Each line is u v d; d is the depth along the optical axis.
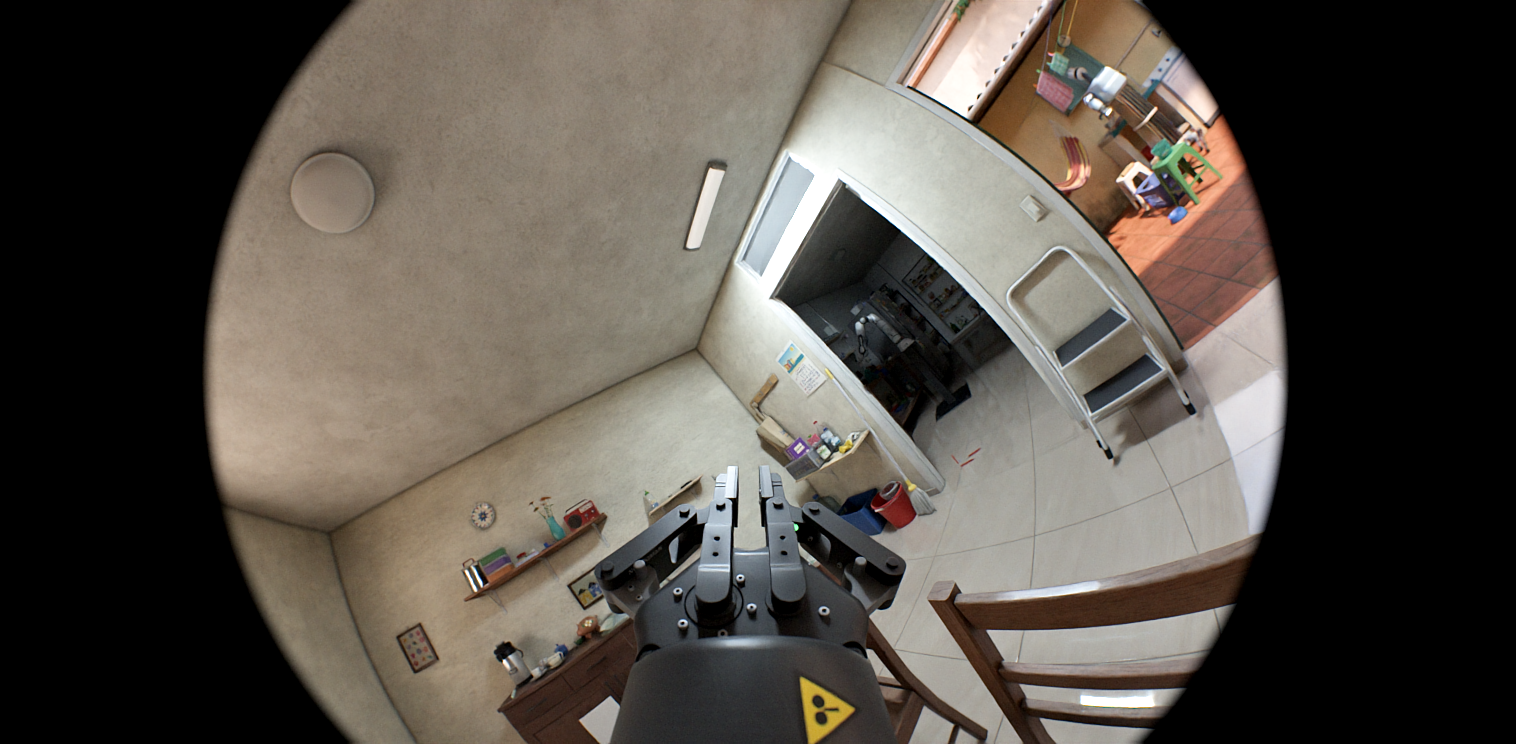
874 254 5.434
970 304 4.820
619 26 0.604
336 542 0.863
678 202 1.548
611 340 2.156
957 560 1.141
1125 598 0.094
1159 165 0.785
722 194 1.719
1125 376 0.683
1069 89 1.024
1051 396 1.452
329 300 0.498
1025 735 0.147
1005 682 0.188
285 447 0.481
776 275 2.139
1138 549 0.400
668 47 0.770
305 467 0.608
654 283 1.999
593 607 1.594
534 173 0.878
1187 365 0.519
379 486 1.145
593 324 1.872
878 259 6.004
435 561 1.253
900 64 0.938
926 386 4.104
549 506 1.879
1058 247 0.852
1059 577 0.606
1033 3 1.500
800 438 2.586
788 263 2.017
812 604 0.081
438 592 1.150
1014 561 0.845
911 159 1.175
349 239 0.467
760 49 0.967
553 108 0.725
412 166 0.512
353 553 0.914
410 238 0.662
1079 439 0.986
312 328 0.474
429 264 0.789
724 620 0.077
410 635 0.872
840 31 1.009
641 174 1.237
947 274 5.219
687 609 0.080
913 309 5.920
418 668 0.771
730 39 0.858
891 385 4.415
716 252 2.198
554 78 0.637
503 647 1.074
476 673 0.967
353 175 0.353
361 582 0.853
